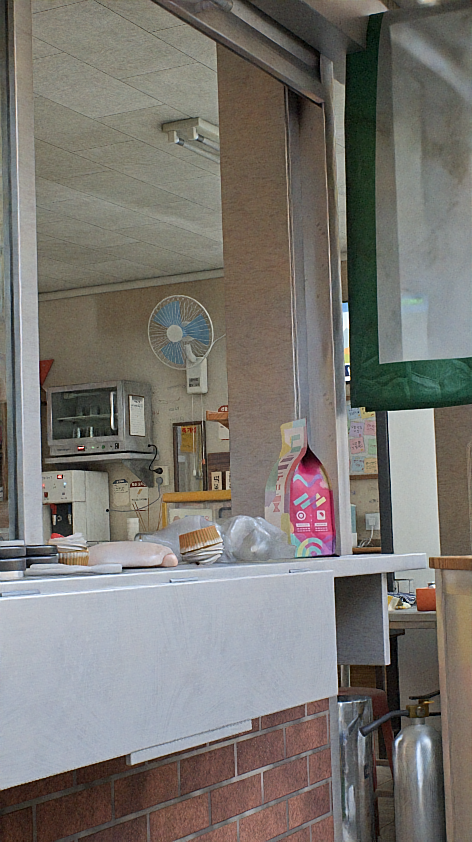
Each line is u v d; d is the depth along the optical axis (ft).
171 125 16.216
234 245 9.405
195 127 16.115
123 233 21.947
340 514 8.949
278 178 9.280
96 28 13.208
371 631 8.356
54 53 13.839
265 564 6.770
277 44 8.730
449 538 12.850
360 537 23.519
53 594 5.102
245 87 9.440
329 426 9.190
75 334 26.490
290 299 9.183
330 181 9.186
